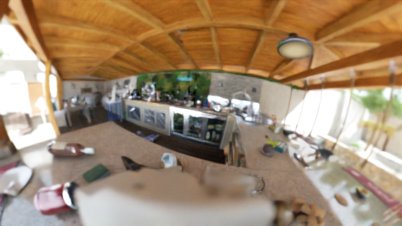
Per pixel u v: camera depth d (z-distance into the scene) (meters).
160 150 0.451
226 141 1.958
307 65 1.017
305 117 1.840
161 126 2.408
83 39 0.527
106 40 0.928
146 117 2.528
